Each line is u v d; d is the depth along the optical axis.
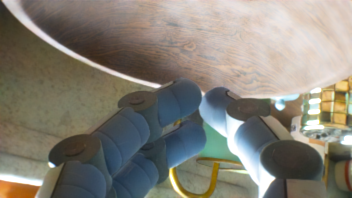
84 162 0.094
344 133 0.474
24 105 0.440
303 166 0.094
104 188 0.095
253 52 0.327
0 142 0.401
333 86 0.430
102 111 0.522
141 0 0.313
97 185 0.091
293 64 0.301
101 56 0.338
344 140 0.473
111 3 0.309
